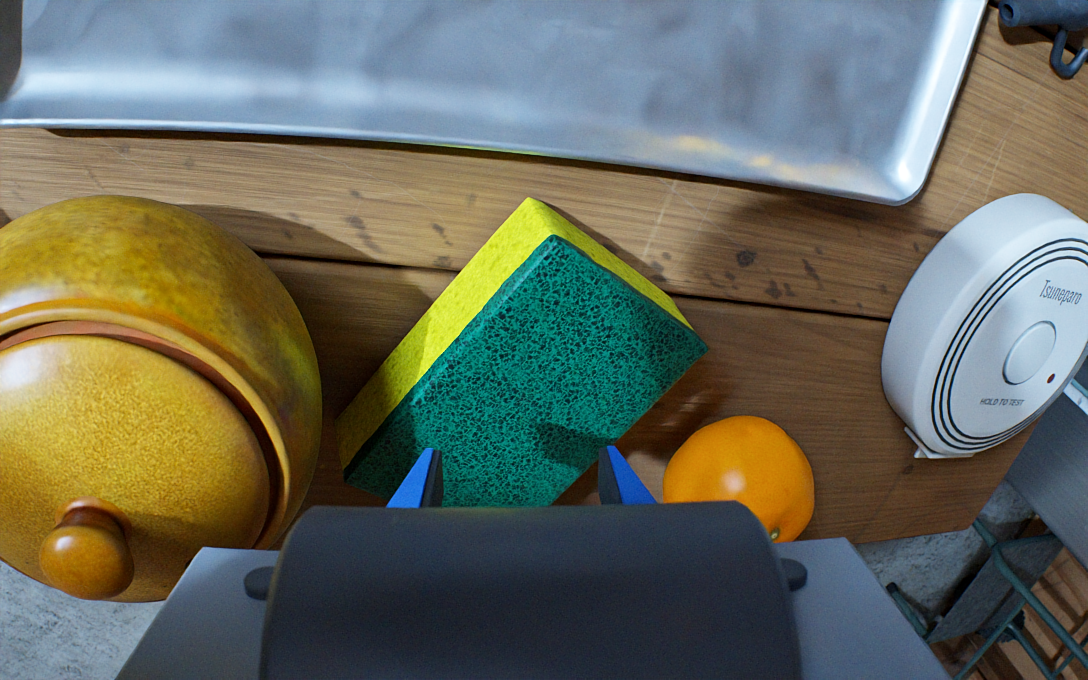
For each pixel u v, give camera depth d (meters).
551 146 0.216
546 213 0.229
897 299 0.310
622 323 0.234
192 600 0.091
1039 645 2.085
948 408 0.307
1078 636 1.954
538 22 0.206
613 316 0.231
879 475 0.376
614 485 0.174
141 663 0.077
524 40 0.208
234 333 0.169
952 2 0.232
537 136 0.218
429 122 0.208
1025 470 1.590
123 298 0.154
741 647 0.064
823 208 0.273
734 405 0.315
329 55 0.195
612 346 0.238
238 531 0.181
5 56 0.165
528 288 0.217
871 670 0.078
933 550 1.987
